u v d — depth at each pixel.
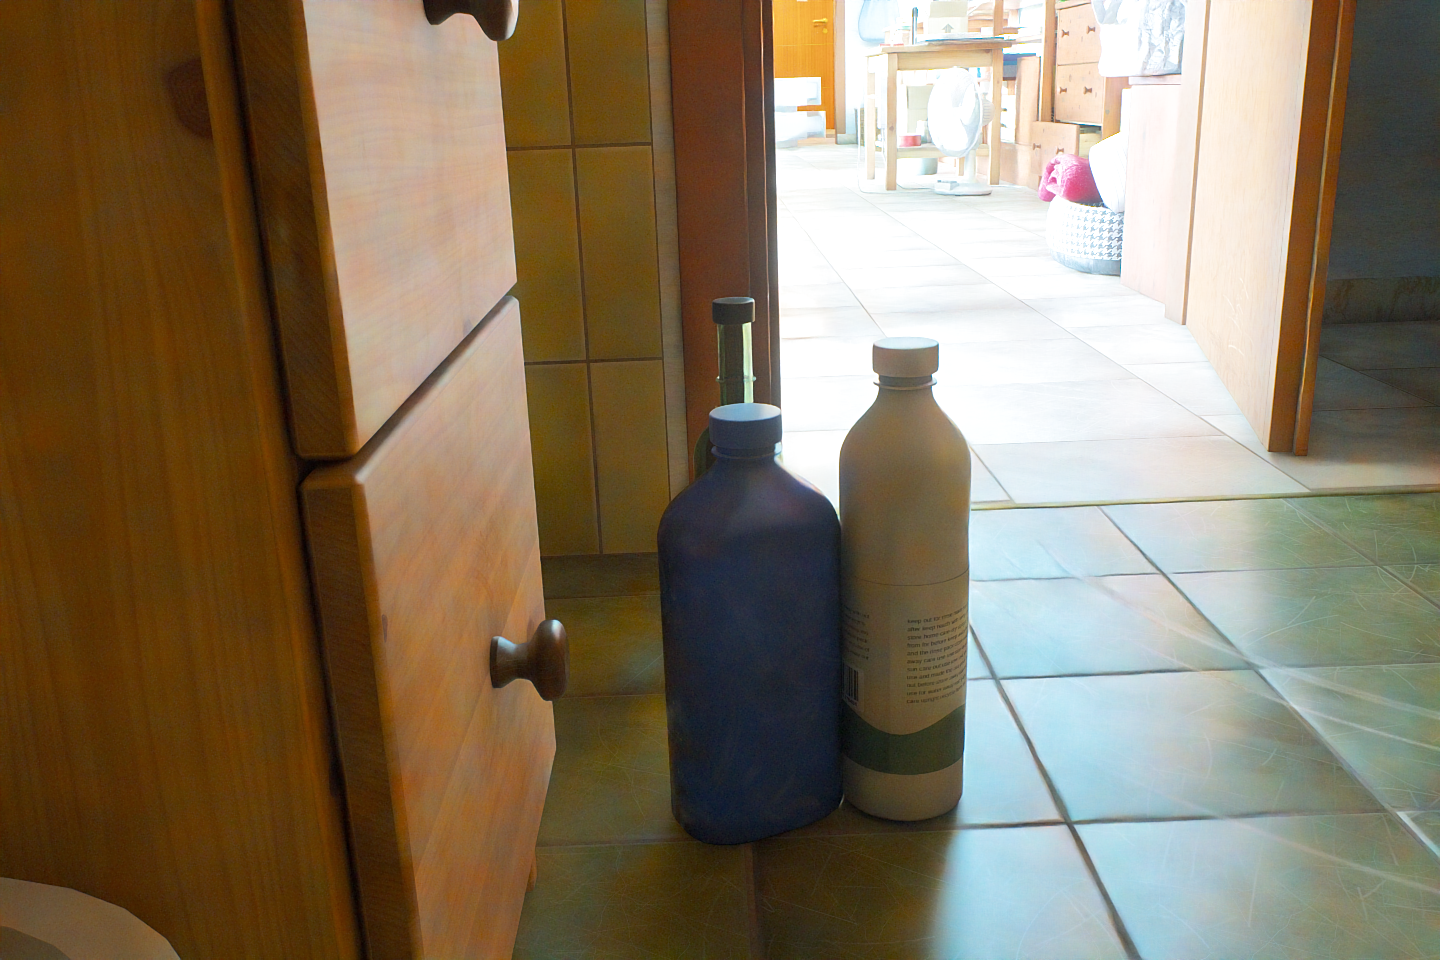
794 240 3.814
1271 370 1.496
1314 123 1.387
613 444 1.237
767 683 0.749
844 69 9.567
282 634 0.339
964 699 0.791
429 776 0.404
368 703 0.358
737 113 1.139
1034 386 1.902
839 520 0.777
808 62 12.859
